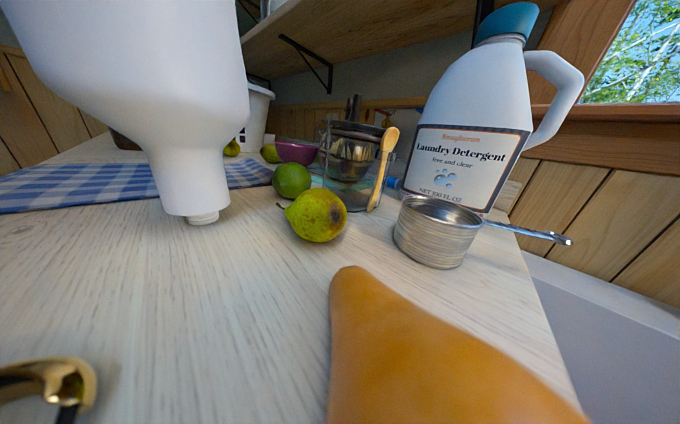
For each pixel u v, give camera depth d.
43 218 0.146
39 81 0.569
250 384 0.069
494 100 0.213
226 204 0.173
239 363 0.075
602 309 0.240
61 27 0.075
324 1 0.342
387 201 0.319
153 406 0.061
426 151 0.275
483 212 0.255
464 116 0.234
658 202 0.258
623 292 0.275
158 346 0.076
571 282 0.281
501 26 0.208
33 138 0.594
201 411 0.061
